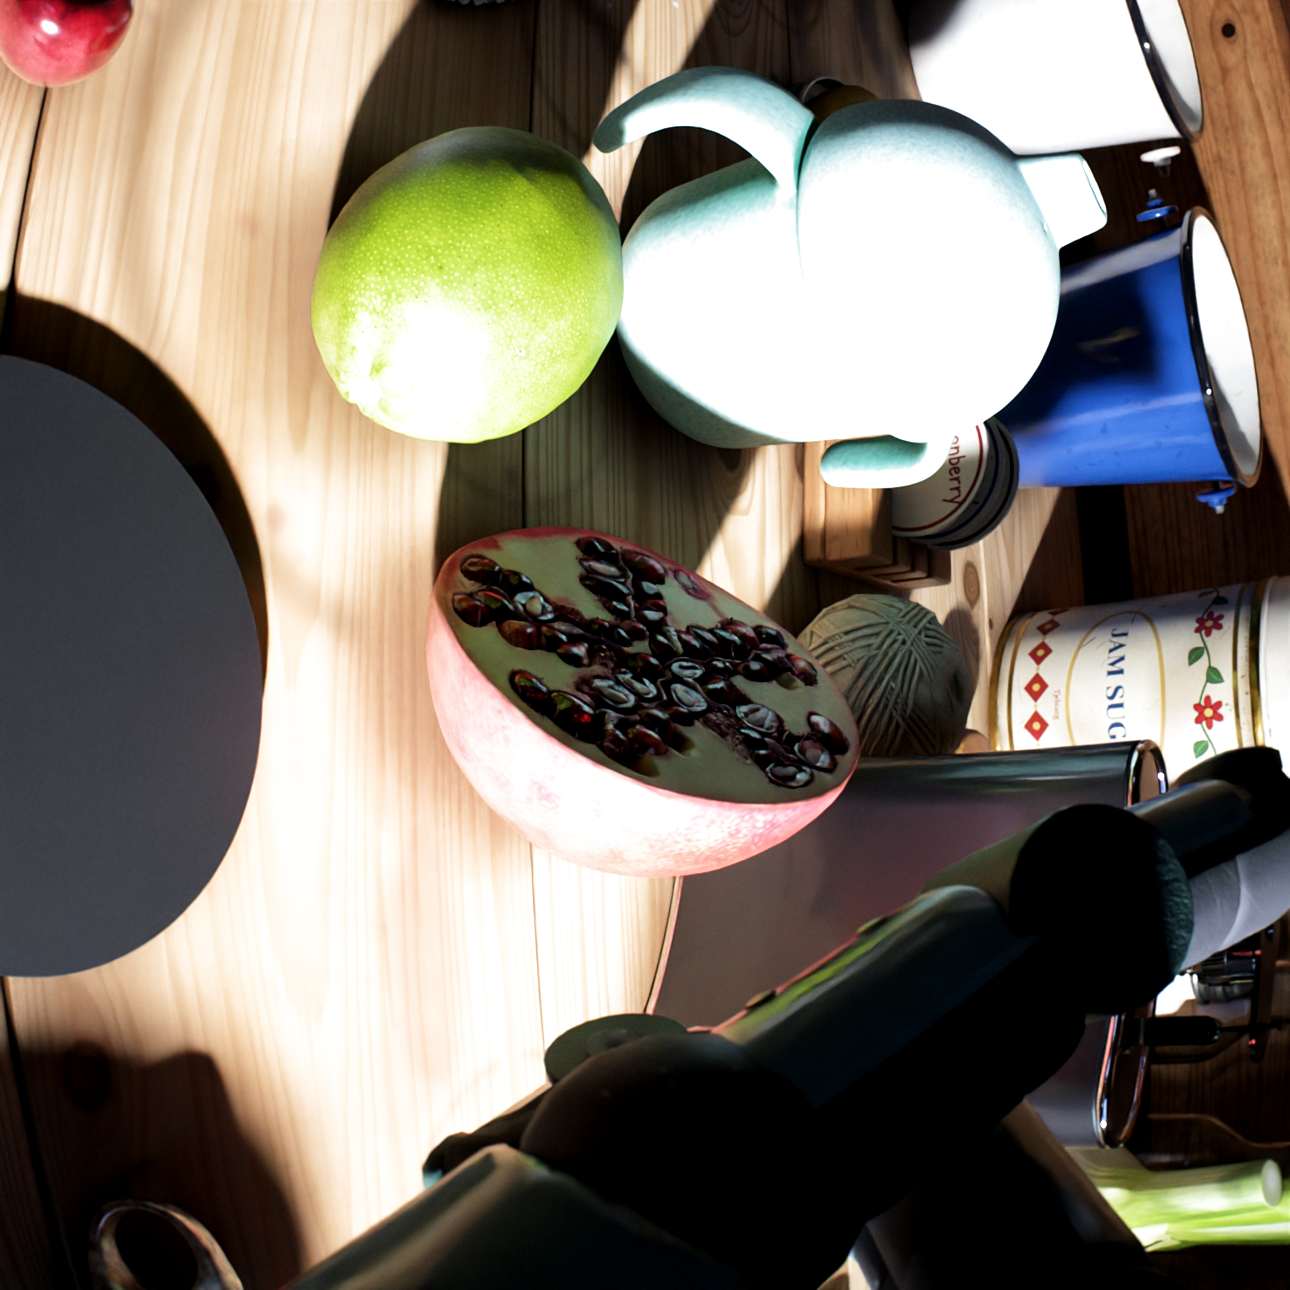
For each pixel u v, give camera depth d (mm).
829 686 256
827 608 344
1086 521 611
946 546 389
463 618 216
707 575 329
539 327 214
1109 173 652
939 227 263
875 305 263
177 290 209
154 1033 162
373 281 205
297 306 233
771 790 210
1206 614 441
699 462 338
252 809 195
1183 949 66
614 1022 88
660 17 368
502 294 209
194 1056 166
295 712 210
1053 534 560
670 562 277
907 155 269
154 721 177
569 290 219
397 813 223
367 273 206
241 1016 178
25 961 141
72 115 194
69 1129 139
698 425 306
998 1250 53
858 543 362
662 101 280
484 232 210
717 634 253
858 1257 76
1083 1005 62
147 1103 154
